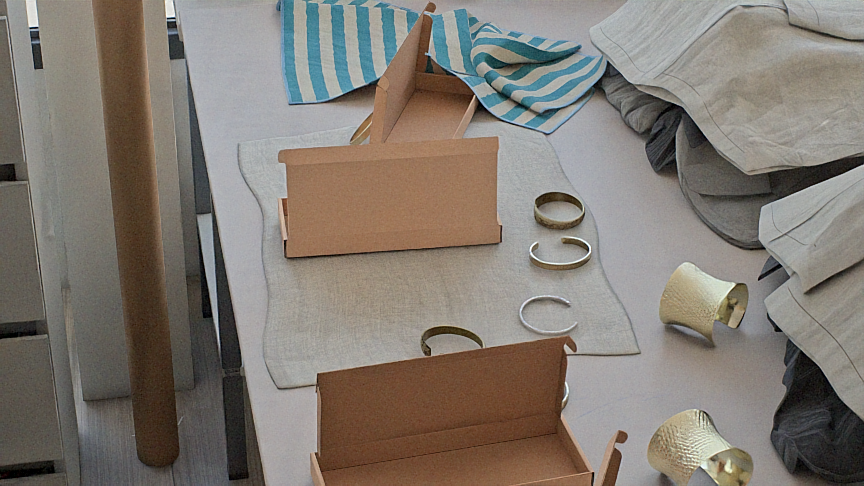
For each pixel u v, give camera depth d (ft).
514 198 5.948
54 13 8.199
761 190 5.837
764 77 5.812
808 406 4.798
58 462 7.438
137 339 8.523
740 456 4.590
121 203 8.113
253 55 6.893
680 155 6.003
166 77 8.492
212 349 9.840
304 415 4.896
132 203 8.102
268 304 5.375
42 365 7.082
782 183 5.836
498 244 5.689
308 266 5.560
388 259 5.602
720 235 5.754
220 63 6.827
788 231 5.140
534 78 6.709
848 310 4.673
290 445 4.779
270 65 6.818
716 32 5.950
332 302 5.383
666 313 5.236
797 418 4.776
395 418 4.638
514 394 4.704
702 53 5.960
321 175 5.472
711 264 5.608
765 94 5.802
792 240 5.060
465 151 5.515
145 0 8.257
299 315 5.316
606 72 6.710
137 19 7.658
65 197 8.728
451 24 6.991
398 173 5.510
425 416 4.665
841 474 4.645
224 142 6.271
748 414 4.928
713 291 5.168
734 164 5.685
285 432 4.829
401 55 6.219
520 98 6.514
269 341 5.196
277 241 5.683
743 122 5.742
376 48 6.954
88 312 9.115
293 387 5.004
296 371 5.067
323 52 6.909
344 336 5.227
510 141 6.299
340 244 5.589
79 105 8.477
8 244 6.753
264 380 5.036
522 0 7.390
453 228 5.622
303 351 5.156
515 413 4.753
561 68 6.816
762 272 5.333
